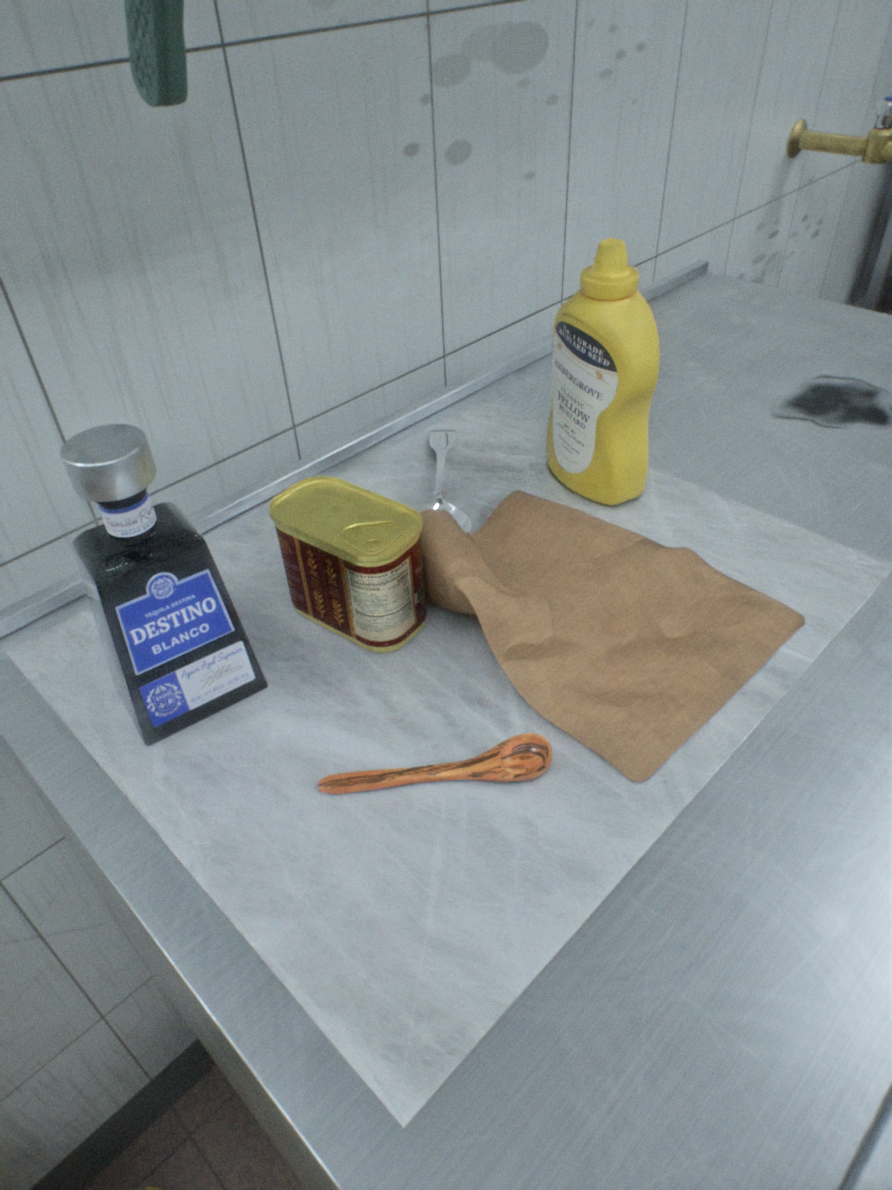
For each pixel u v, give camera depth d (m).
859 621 0.529
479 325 0.877
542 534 0.587
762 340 0.864
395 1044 0.343
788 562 0.577
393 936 0.379
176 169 0.574
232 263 0.637
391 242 0.741
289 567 0.526
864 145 1.129
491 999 0.356
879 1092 0.322
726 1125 0.316
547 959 0.368
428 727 0.475
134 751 0.471
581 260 0.955
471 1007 0.353
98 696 0.506
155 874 0.411
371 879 0.402
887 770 0.439
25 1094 0.893
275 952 0.376
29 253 0.530
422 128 0.710
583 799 0.433
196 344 0.645
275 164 0.626
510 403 0.781
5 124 0.490
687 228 1.092
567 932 0.377
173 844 0.423
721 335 0.879
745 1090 0.325
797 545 0.591
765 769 0.443
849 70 1.225
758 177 1.169
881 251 1.532
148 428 0.647
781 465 0.675
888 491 0.640
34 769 0.465
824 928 0.374
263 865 0.411
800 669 0.497
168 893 0.402
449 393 0.776
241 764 0.461
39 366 0.566
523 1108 0.324
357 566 0.478
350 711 0.488
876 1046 0.335
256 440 0.729
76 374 0.587
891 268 1.556
